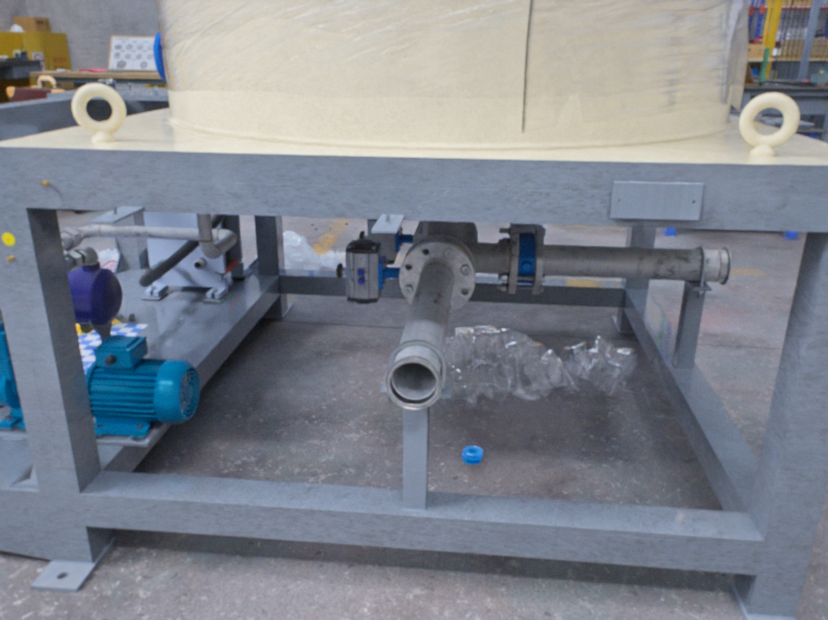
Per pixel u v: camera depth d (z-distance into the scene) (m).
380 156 1.188
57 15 8.551
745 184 1.146
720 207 1.163
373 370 2.513
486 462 1.969
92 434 1.537
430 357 1.321
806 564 1.385
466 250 1.903
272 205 1.236
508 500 1.488
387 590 1.508
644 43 1.286
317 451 2.015
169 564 1.579
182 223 2.584
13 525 1.546
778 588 1.410
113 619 1.431
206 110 1.457
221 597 1.487
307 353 2.645
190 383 1.799
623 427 2.155
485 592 1.505
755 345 2.750
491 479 1.893
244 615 1.441
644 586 1.527
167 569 1.565
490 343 2.747
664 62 1.324
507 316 3.019
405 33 1.211
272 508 1.464
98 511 1.510
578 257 1.991
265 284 2.793
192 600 1.479
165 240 2.614
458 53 1.215
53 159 1.246
